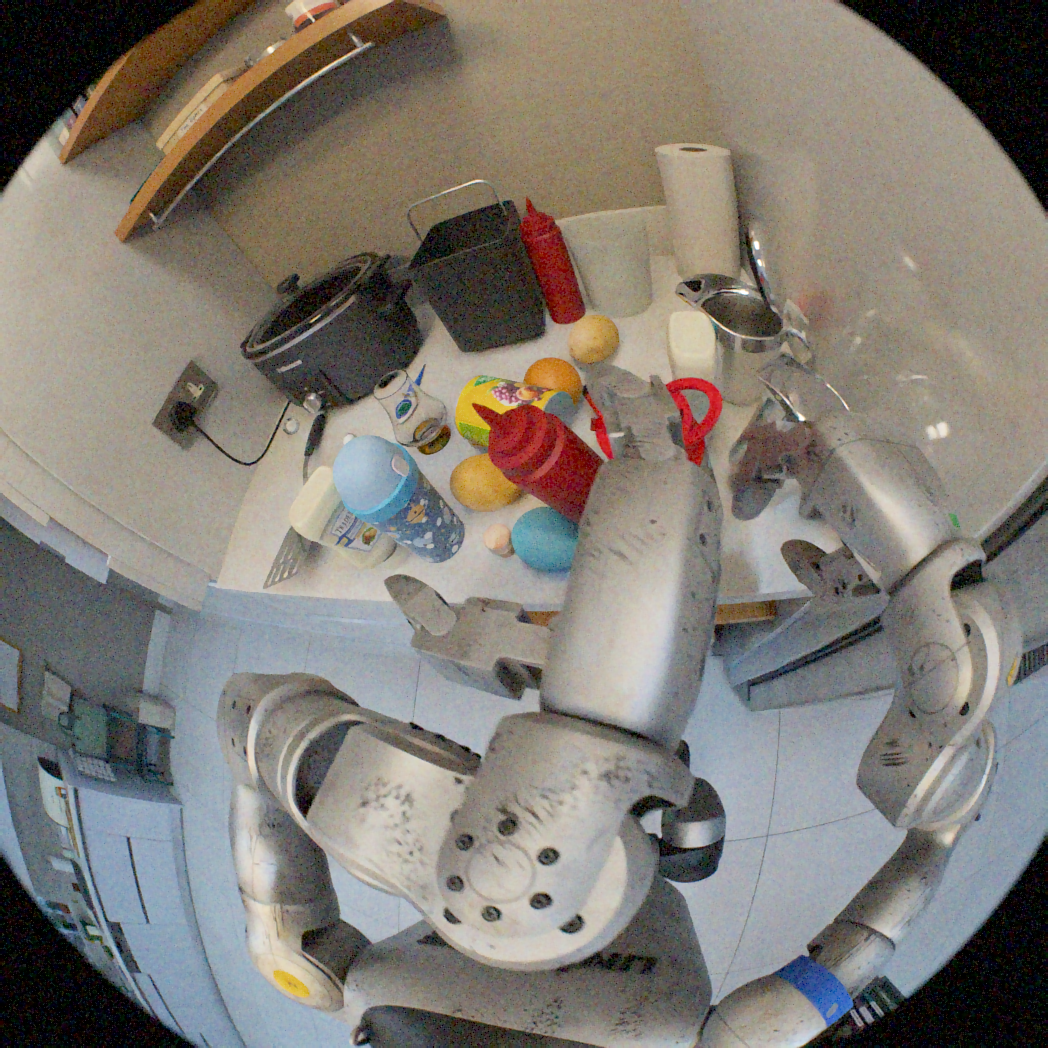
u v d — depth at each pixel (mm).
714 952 580
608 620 94
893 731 88
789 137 182
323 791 89
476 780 83
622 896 54
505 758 82
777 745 892
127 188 230
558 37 229
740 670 902
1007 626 50
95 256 242
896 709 92
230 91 143
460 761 102
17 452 200
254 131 321
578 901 54
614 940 133
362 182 486
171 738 1657
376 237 602
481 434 414
